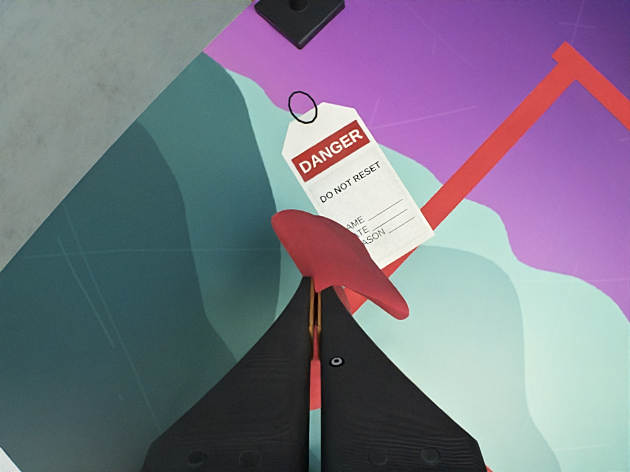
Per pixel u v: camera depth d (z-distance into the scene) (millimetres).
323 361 142
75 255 414
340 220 397
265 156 406
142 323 406
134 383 404
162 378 402
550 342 382
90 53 1227
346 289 395
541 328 383
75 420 406
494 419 381
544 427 378
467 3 402
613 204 384
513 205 390
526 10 398
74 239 415
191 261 406
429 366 388
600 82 390
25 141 1226
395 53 404
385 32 405
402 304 199
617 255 381
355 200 397
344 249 211
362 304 394
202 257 405
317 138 403
